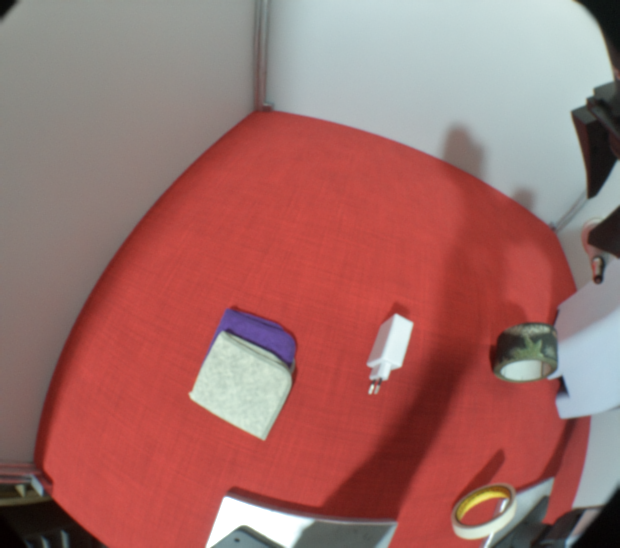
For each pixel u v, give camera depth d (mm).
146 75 223
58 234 191
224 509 148
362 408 239
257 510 153
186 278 306
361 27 355
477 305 328
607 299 144
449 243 396
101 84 161
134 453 174
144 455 176
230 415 214
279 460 201
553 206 485
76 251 230
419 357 277
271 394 223
